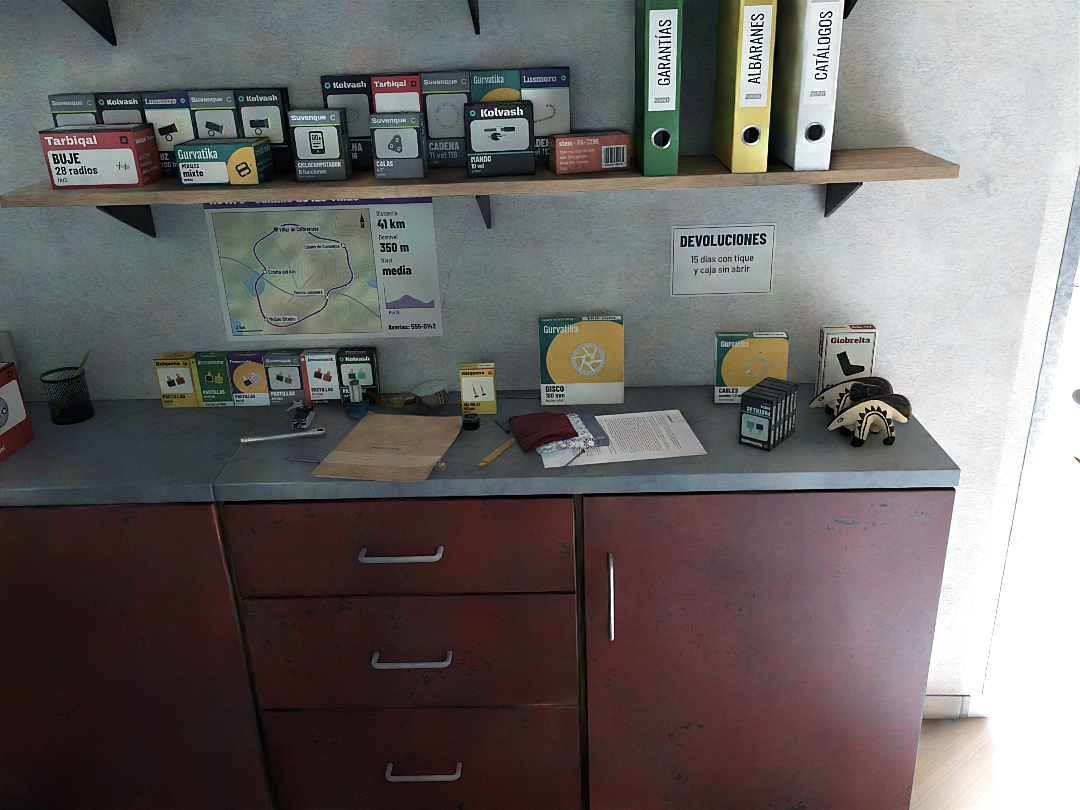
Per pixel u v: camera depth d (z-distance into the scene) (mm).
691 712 1820
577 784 1899
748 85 1545
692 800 1906
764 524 1655
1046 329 1938
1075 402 3630
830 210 1812
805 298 1924
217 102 1741
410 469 1665
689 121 1795
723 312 1940
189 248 1916
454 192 1620
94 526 1690
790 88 1609
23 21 1758
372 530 1681
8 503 1675
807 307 1932
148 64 1780
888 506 1634
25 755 1900
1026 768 2172
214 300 1958
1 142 1844
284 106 1752
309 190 1625
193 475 1686
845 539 1662
